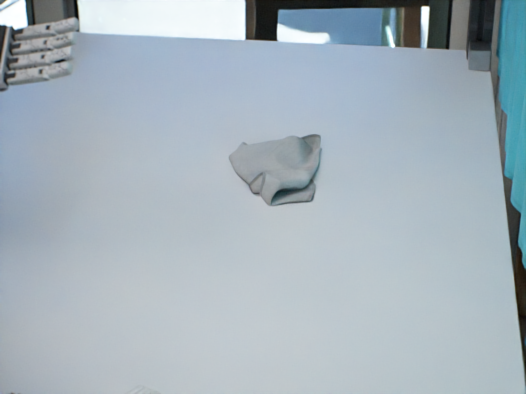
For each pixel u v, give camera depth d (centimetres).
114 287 167.3
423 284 169.8
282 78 218.7
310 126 204.9
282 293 167.2
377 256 175.0
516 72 192.1
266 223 181.0
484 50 221.6
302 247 176.2
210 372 153.5
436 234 179.9
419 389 152.1
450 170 194.7
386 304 165.9
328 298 166.6
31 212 181.6
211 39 230.7
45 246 174.6
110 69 219.6
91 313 162.5
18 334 158.5
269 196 183.7
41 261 171.7
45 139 199.0
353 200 186.8
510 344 159.7
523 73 184.1
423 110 210.5
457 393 151.7
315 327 161.4
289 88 215.7
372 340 159.6
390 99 213.4
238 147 196.6
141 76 217.8
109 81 215.9
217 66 221.8
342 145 200.1
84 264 171.4
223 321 161.9
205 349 157.1
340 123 206.0
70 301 164.5
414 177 192.7
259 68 221.6
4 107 207.2
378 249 176.4
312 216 182.9
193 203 184.8
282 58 225.1
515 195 185.6
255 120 206.0
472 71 223.1
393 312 164.5
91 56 223.6
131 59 223.1
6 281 167.7
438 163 196.3
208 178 190.7
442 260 174.6
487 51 221.5
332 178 191.7
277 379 152.8
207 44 229.0
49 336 158.4
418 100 213.4
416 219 183.0
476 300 167.2
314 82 217.8
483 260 174.9
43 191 186.3
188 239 177.1
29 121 203.6
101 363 154.3
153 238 177.0
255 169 191.5
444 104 212.5
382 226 181.2
